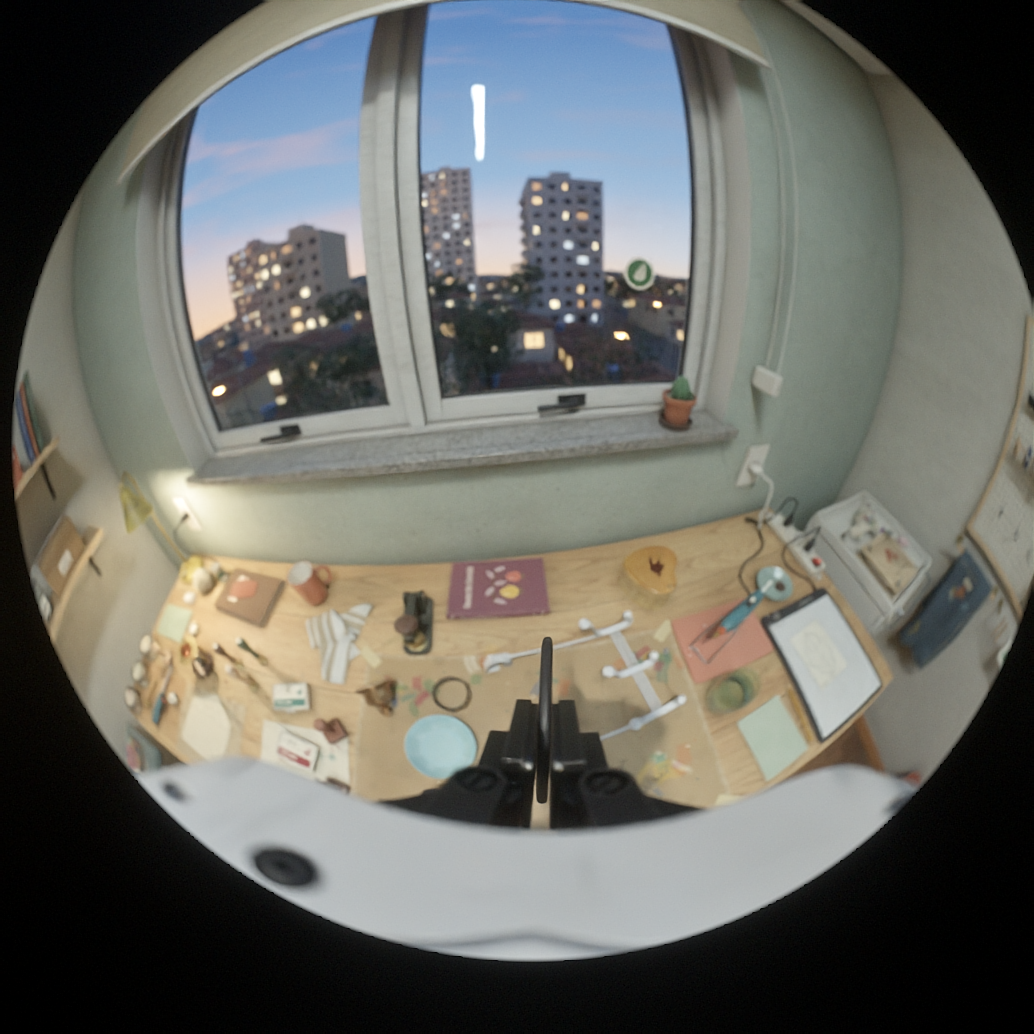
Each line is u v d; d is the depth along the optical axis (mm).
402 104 300
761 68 180
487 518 665
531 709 75
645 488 683
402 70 251
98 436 330
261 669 389
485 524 674
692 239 506
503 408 638
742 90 236
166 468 471
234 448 577
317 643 474
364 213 406
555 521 696
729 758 270
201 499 538
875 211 338
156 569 550
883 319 518
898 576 378
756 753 258
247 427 568
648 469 656
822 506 913
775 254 433
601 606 590
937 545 385
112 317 228
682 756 300
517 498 647
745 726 311
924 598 386
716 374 622
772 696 344
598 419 653
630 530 751
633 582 574
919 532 480
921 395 479
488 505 647
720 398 620
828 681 311
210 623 434
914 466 529
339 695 394
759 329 515
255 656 386
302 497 578
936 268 269
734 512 793
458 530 674
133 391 346
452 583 635
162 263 287
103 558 278
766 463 713
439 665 480
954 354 302
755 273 454
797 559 602
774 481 759
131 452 414
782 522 687
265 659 408
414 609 533
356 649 486
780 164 306
